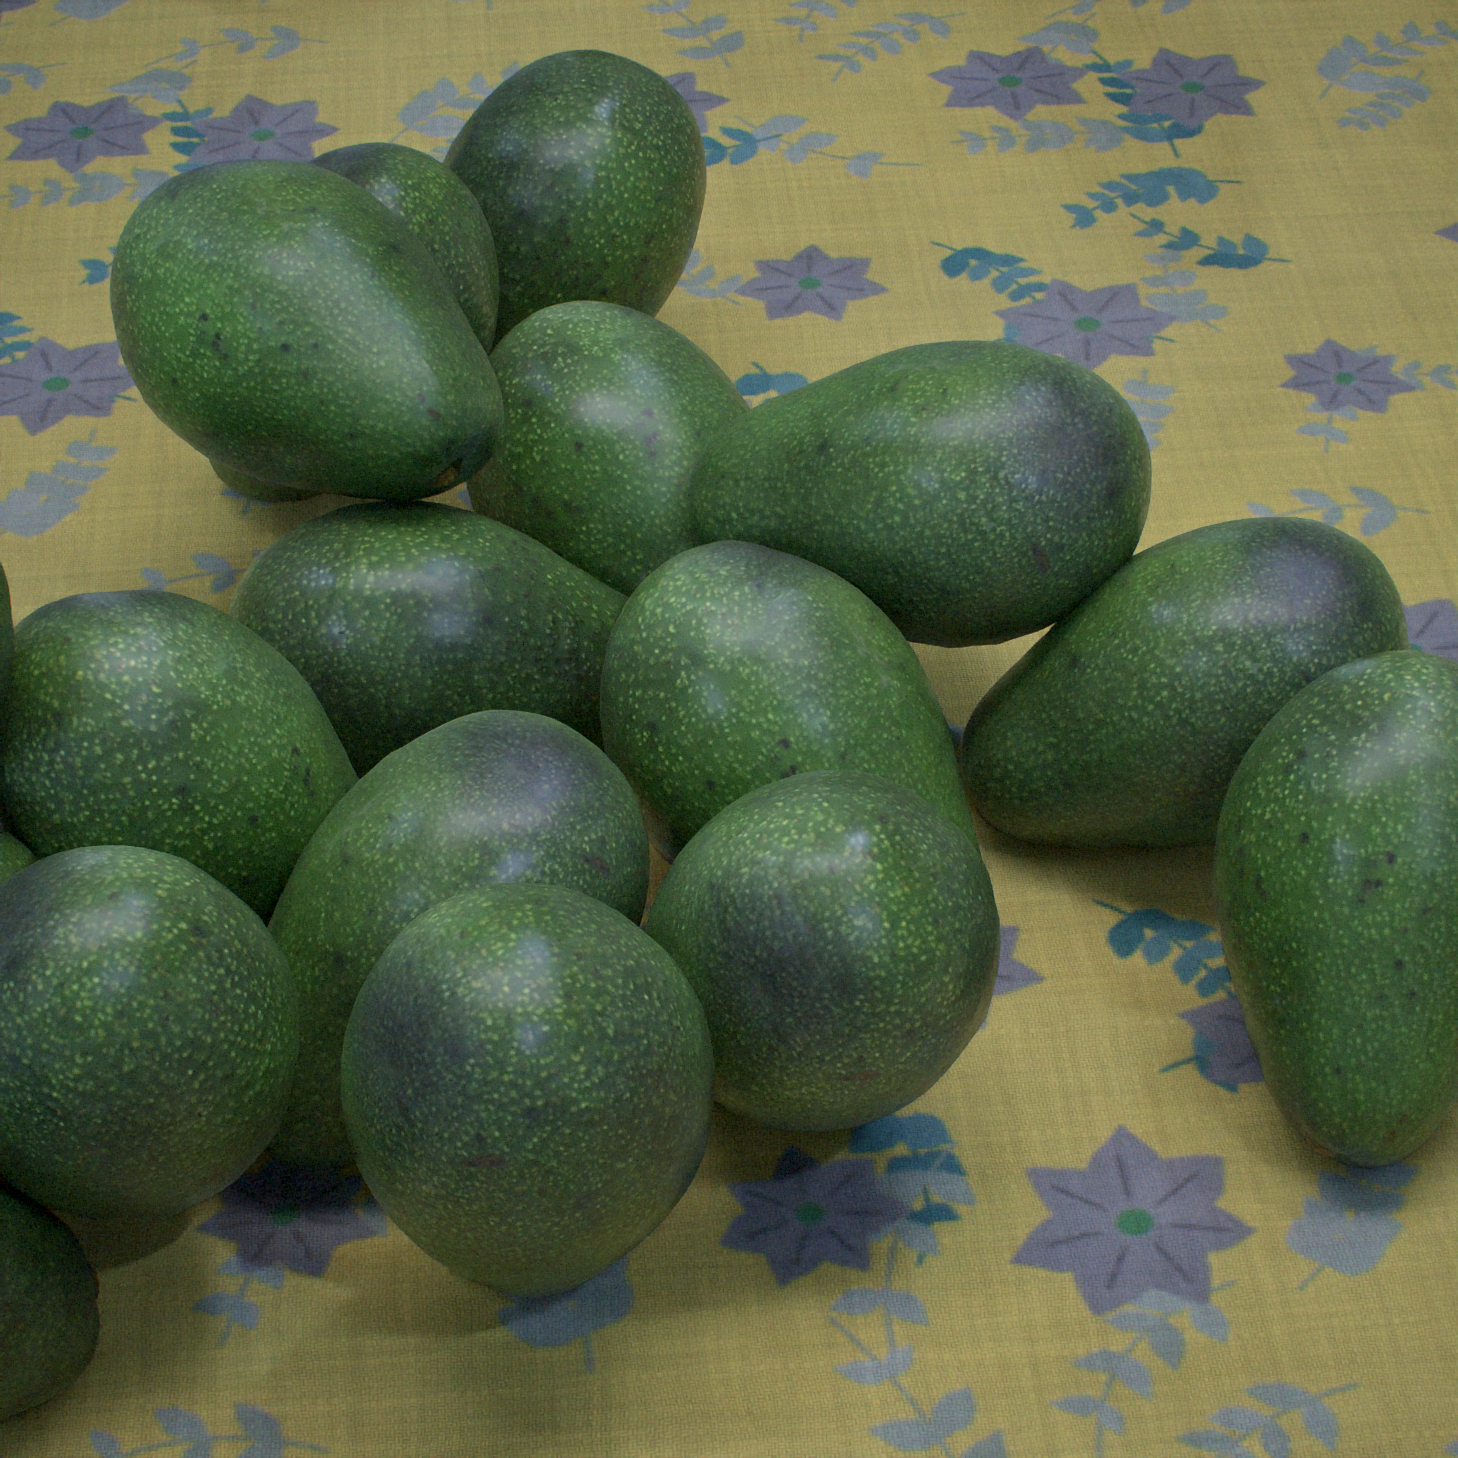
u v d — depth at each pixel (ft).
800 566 2.373
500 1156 1.963
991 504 2.379
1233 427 2.924
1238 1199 2.267
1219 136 3.286
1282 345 3.017
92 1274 2.141
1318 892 2.202
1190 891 2.491
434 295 2.466
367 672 2.420
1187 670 2.358
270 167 2.493
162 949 2.008
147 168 3.261
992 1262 2.228
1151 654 2.372
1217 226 3.164
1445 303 3.067
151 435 2.930
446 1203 1.992
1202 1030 2.385
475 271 2.681
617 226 2.788
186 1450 2.117
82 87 3.381
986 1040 2.380
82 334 3.049
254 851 2.275
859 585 2.437
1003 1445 2.116
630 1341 2.182
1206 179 3.227
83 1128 2.011
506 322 2.805
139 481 2.880
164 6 3.504
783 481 2.453
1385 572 2.413
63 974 1.990
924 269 3.112
